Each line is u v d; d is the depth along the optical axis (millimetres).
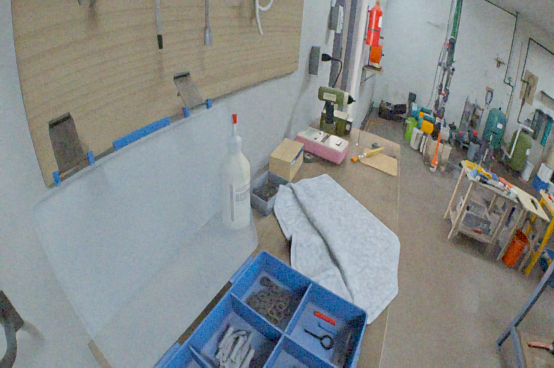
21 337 153
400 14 4042
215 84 451
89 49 202
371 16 1990
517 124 3440
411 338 1176
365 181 750
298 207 607
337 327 366
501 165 3735
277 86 739
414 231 1941
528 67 2912
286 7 617
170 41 319
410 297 1408
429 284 1490
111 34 224
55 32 153
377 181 759
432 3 3621
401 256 1701
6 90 119
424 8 3746
